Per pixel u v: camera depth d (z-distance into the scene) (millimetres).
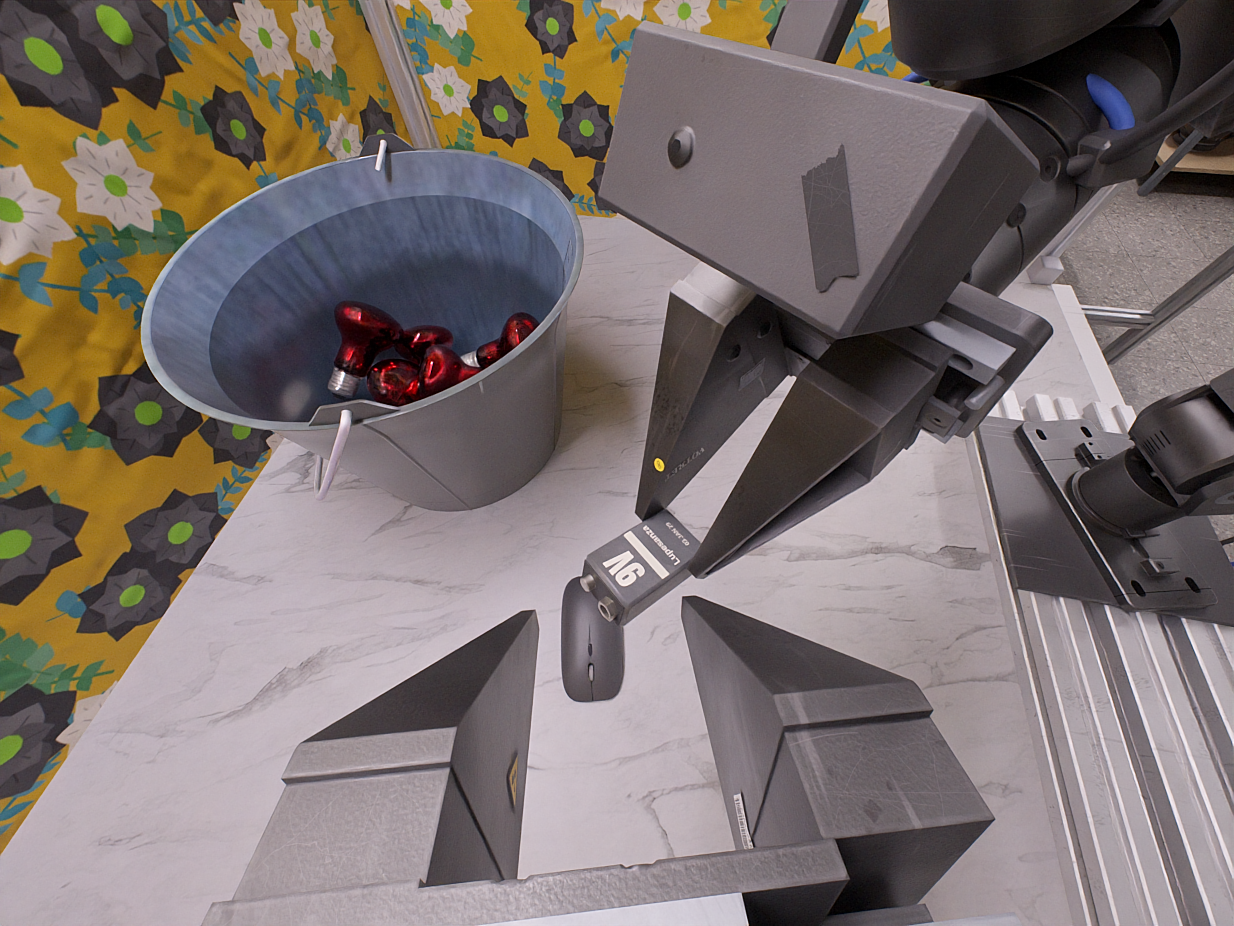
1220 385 314
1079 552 416
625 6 541
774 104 71
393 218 470
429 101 672
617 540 182
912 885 76
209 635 438
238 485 505
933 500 495
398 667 420
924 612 436
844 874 56
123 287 378
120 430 391
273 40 468
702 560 170
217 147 431
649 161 90
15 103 306
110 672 411
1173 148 2081
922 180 60
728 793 114
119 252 372
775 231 75
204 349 351
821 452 125
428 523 493
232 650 431
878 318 76
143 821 366
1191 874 310
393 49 599
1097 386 574
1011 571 411
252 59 450
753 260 79
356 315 450
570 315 654
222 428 478
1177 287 1798
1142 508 383
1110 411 502
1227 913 298
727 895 55
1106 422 495
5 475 328
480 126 688
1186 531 424
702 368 148
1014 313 106
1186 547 416
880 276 67
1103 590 398
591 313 655
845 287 70
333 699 408
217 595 458
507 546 478
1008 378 119
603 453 534
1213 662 373
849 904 79
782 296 77
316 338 472
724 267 84
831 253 70
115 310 375
